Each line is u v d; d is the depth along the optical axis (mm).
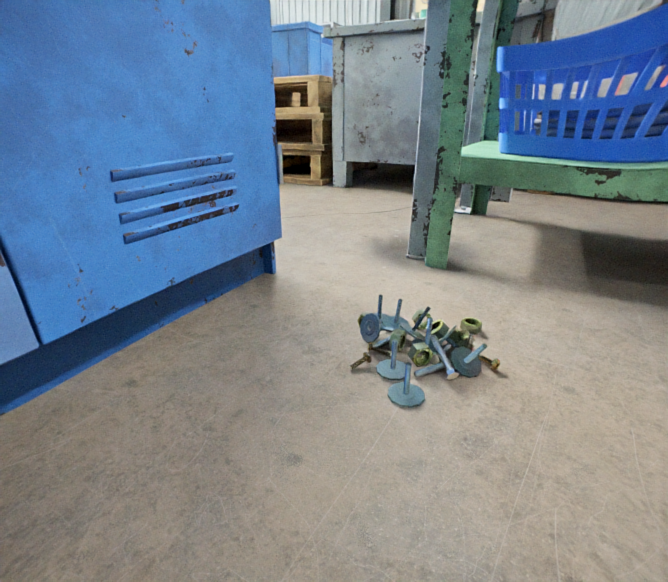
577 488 290
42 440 336
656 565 252
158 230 435
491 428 352
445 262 709
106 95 351
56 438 338
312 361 449
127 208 398
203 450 330
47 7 310
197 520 270
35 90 306
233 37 471
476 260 757
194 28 418
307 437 344
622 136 617
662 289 631
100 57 340
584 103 579
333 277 681
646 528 269
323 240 884
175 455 325
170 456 324
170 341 490
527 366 438
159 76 395
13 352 327
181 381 417
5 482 301
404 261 754
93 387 405
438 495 289
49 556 251
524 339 491
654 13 523
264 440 341
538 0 1006
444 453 326
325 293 620
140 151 397
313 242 870
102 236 380
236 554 248
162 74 397
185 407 379
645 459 317
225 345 481
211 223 509
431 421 361
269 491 294
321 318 544
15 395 371
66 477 301
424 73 630
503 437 341
